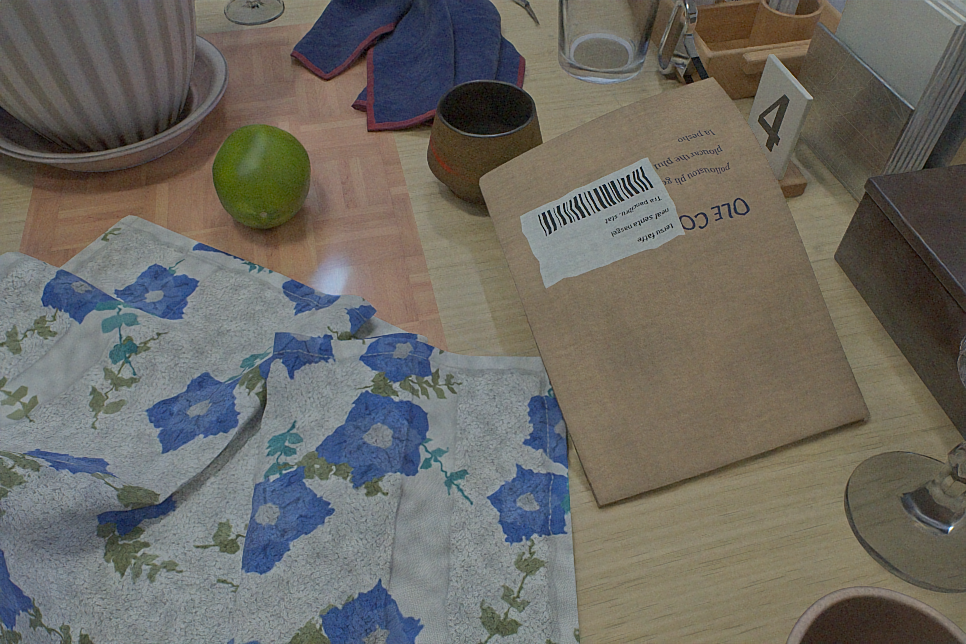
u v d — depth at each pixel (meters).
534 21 0.649
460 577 0.334
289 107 0.566
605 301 0.392
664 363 0.383
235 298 0.438
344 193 0.504
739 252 0.396
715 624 0.327
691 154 0.412
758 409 0.381
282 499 0.342
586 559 0.345
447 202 0.501
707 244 0.395
